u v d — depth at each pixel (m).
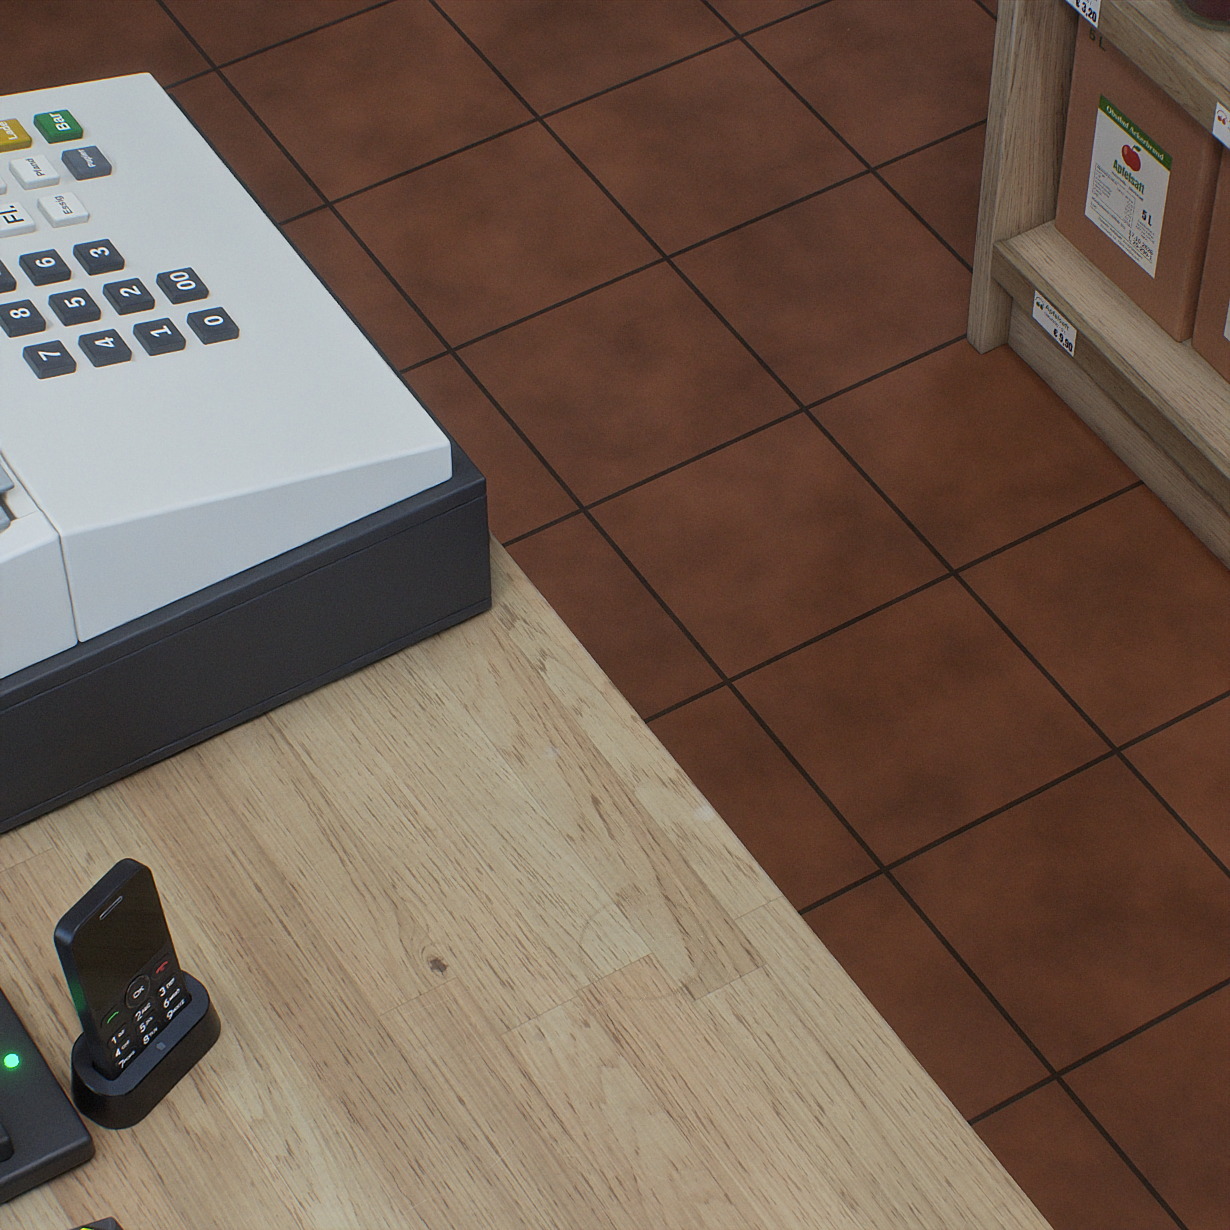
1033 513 3.240
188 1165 1.705
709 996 1.768
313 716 1.887
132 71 3.647
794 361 3.369
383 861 1.824
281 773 1.862
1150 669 3.118
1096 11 2.951
